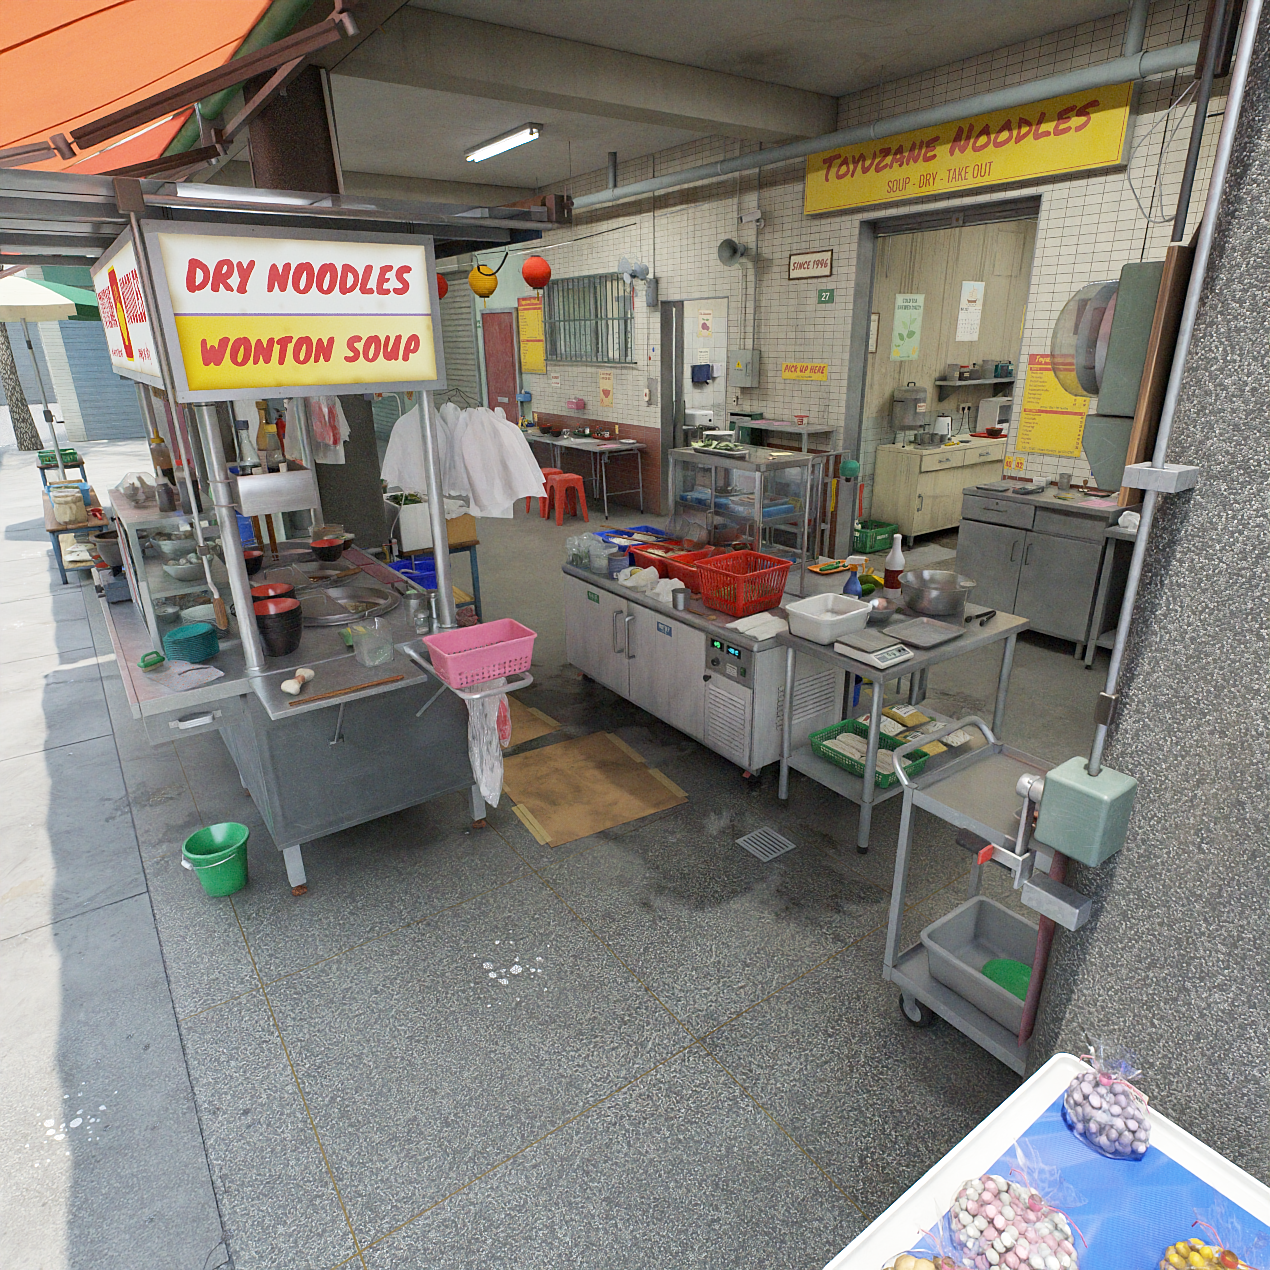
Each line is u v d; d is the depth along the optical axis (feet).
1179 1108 3.862
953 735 10.642
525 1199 5.915
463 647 8.447
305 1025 7.441
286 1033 7.358
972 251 23.430
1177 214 3.162
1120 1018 4.010
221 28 9.726
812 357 21.042
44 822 10.643
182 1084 6.869
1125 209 14.507
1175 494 3.313
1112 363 3.464
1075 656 15.399
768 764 11.809
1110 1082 3.640
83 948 8.424
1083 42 14.477
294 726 8.521
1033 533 15.438
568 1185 6.008
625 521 27.203
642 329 26.564
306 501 7.834
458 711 9.631
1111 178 14.581
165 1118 6.571
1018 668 15.009
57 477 25.356
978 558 16.502
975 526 16.401
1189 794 3.516
